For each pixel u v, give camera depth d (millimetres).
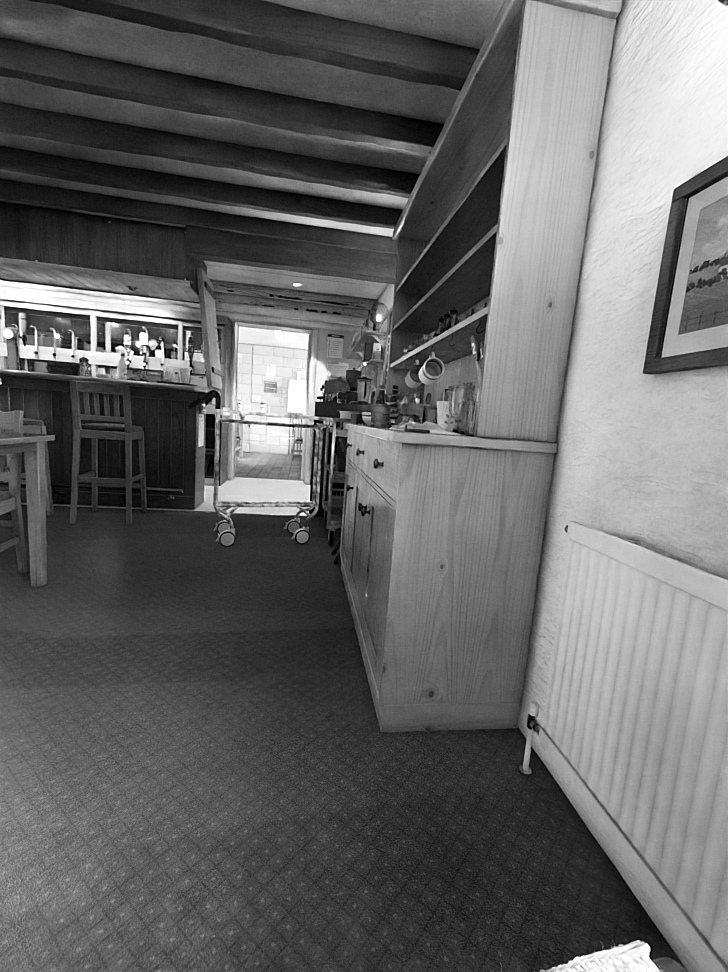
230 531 3104
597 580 984
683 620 771
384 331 4306
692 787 740
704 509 823
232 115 2007
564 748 1072
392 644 1321
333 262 3635
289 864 946
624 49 1114
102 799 1067
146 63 1886
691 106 902
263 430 10573
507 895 918
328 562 2927
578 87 1152
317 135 2261
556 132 1161
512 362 1239
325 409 4114
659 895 786
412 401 2288
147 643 1770
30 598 2088
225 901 867
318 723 1382
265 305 5086
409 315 2223
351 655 1792
